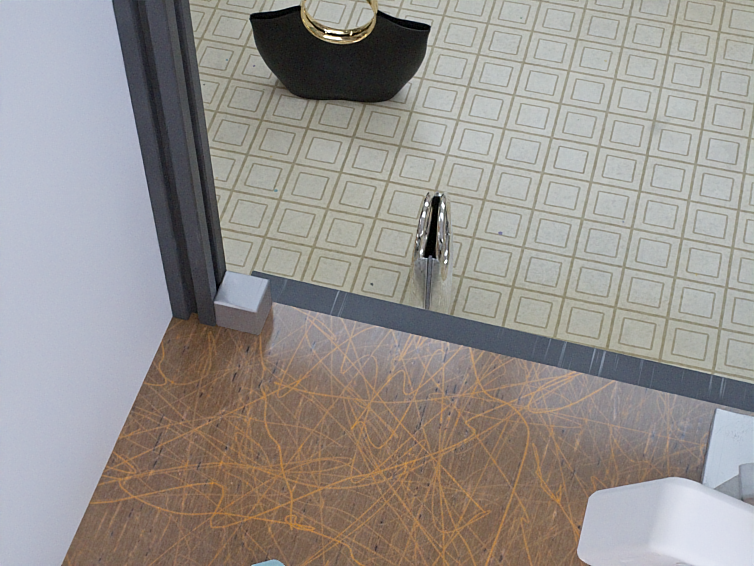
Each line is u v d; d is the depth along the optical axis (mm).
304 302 1373
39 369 1085
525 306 2313
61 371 1128
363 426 1293
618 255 2368
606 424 1292
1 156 948
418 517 1242
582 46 2636
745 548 884
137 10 1074
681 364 2248
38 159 1004
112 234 1169
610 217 2413
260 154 2497
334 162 2486
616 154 2490
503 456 1274
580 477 1262
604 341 2274
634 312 2304
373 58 2499
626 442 1281
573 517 1240
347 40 2487
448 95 2571
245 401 1309
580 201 2433
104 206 1139
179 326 1355
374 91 2536
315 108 2556
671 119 2535
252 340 1346
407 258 2369
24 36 942
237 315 1332
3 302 1000
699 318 2297
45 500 1153
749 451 1260
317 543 1229
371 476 1264
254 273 1393
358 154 2495
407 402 1306
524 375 1321
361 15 2686
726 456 1258
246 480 1263
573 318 2299
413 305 2179
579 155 2490
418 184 2456
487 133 2520
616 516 942
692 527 878
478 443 1282
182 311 1348
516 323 2294
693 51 2627
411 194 2444
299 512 1245
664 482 895
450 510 1245
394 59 2490
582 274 2347
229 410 1303
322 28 2491
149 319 1300
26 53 951
